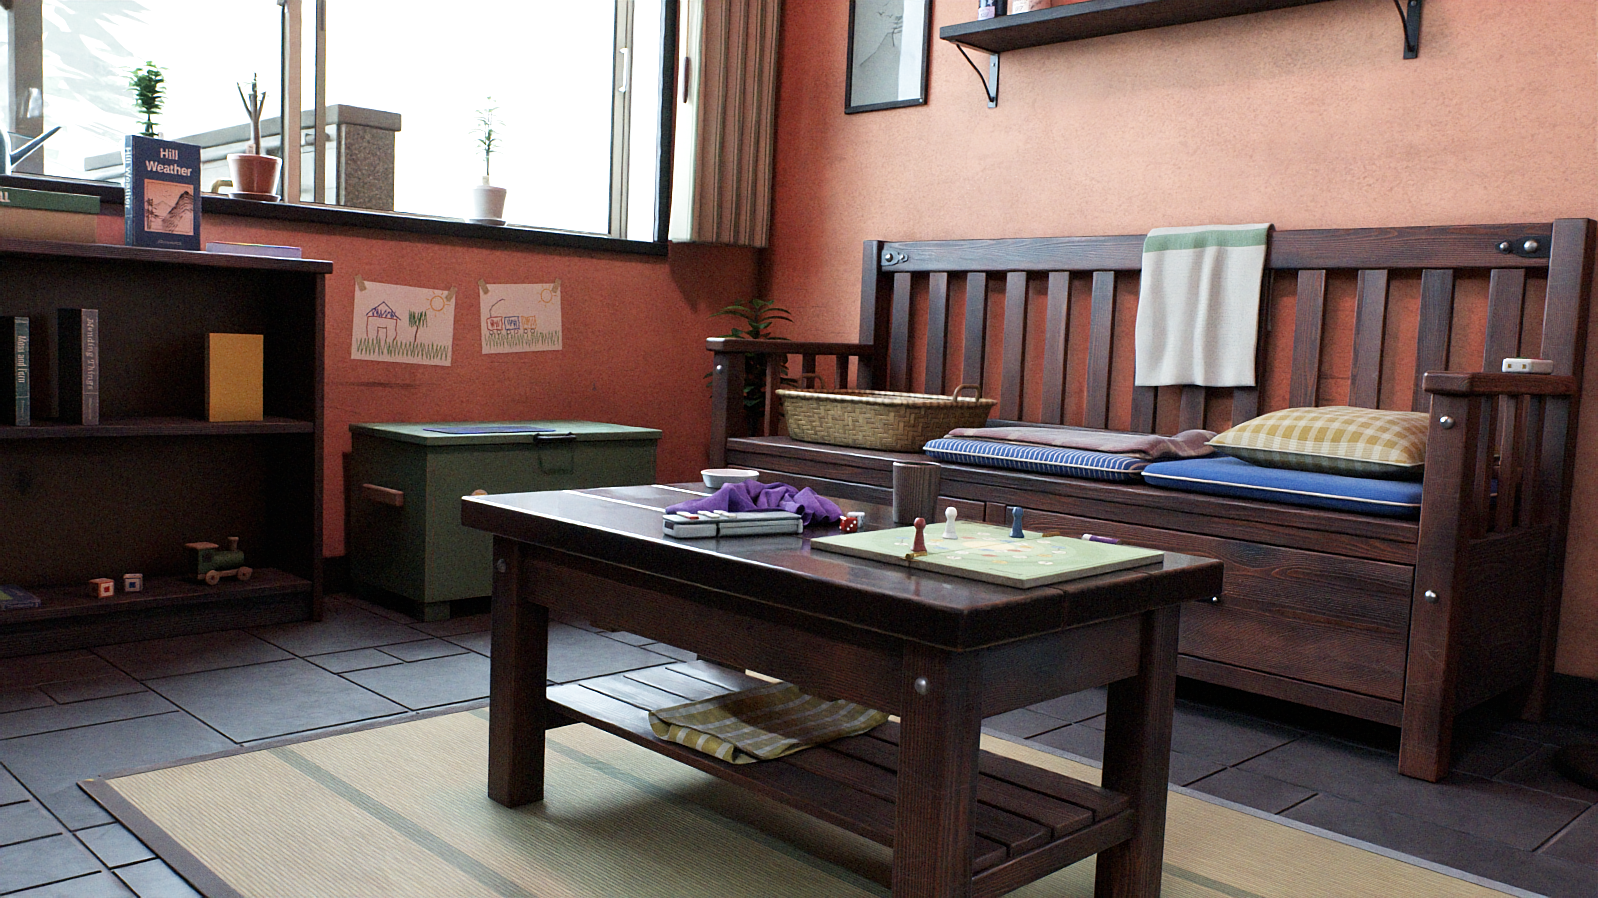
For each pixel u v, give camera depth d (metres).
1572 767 2.132
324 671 2.480
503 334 3.441
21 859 1.574
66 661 2.461
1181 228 2.969
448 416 3.352
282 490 2.954
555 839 1.695
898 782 1.282
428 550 2.883
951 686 1.237
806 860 1.662
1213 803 1.937
